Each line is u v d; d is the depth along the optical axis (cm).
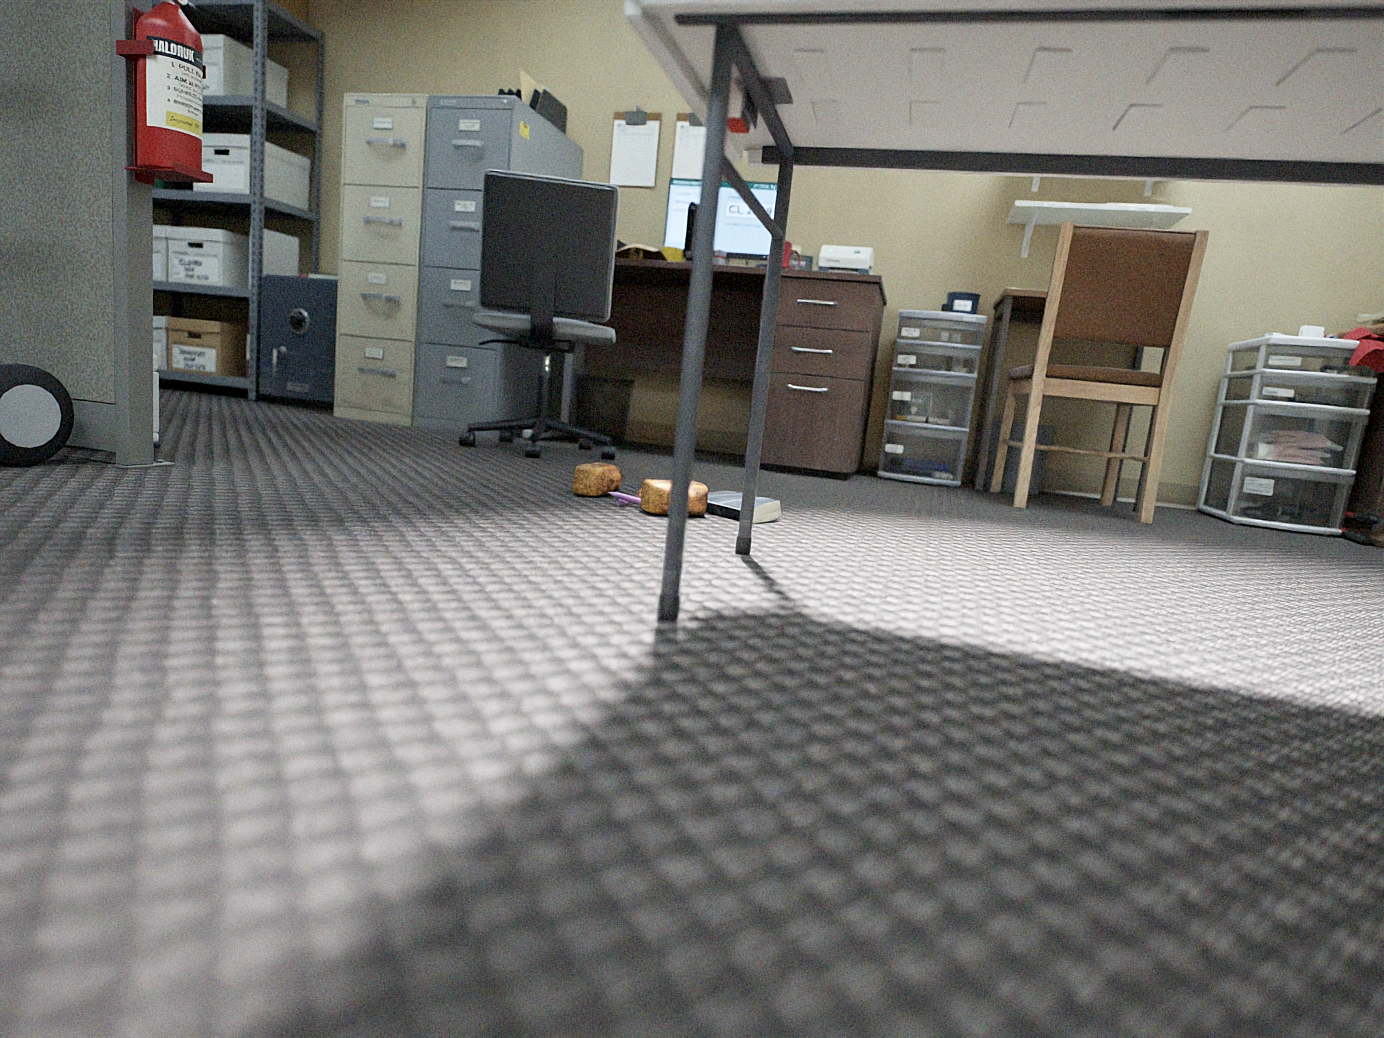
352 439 269.0
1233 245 314.9
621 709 72.6
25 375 156.6
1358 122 103.6
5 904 40.8
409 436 298.6
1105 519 262.2
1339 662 114.3
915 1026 39.0
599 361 370.5
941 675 91.0
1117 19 78.9
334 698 68.8
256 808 51.4
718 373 357.0
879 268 349.6
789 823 56.2
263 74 370.6
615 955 41.7
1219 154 120.9
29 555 100.9
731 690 79.9
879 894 49.2
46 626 78.2
